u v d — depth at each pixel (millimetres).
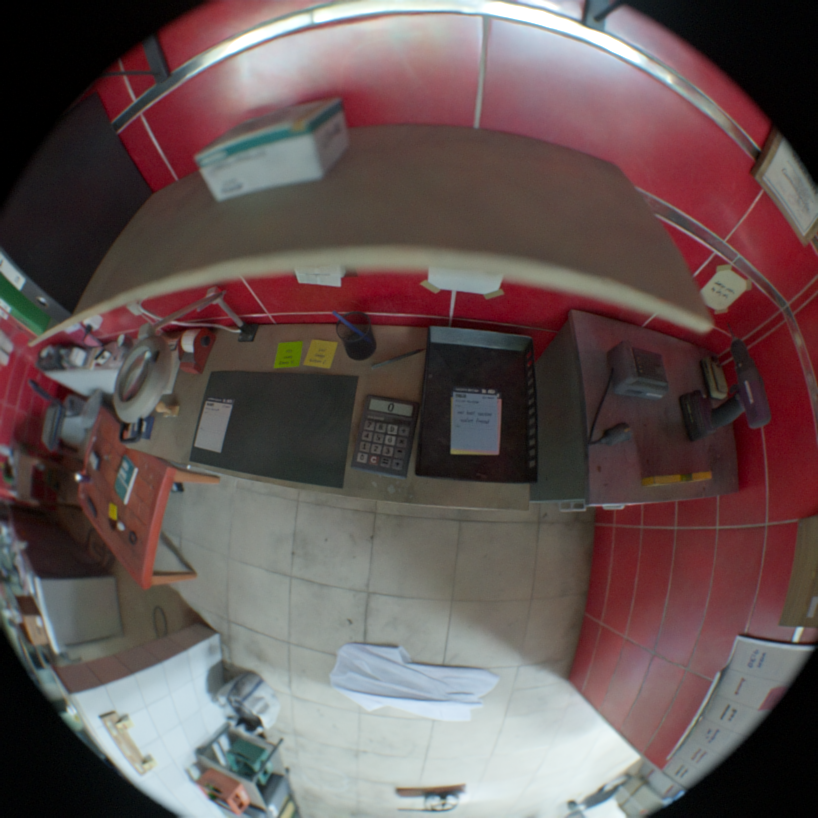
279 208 181
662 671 442
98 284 190
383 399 641
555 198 179
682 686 311
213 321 728
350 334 721
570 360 580
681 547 624
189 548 1234
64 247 122
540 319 628
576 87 135
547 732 844
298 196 185
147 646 631
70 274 154
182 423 663
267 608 1153
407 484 610
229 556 1232
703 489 428
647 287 151
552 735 828
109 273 192
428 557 1237
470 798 625
